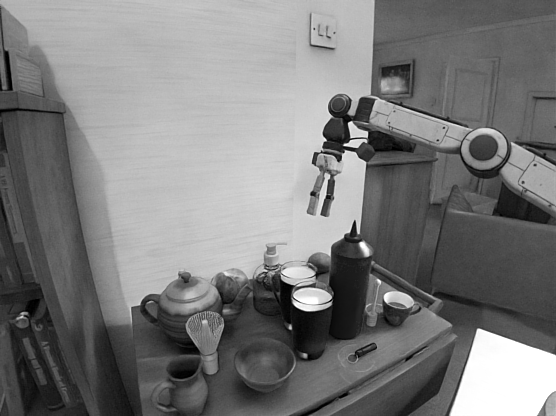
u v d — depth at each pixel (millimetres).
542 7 2632
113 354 702
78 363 395
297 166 850
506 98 3445
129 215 664
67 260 444
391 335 574
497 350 540
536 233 1132
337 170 569
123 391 713
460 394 450
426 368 551
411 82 4675
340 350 538
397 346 543
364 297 546
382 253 1264
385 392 493
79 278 506
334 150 554
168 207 705
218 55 663
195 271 784
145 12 564
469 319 1625
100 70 555
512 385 455
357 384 473
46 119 410
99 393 462
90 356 466
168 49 608
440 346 561
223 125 716
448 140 424
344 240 536
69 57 520
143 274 716
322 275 810
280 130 794
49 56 502
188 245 755
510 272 1217
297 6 718
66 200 496
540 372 474
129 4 544
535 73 3079
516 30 3160
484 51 3574
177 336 504
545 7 2617
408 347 539
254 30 685
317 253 808
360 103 525
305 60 772
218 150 728
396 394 519
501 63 3412
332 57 809
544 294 1150
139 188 660
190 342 519
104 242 650
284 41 729
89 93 557
